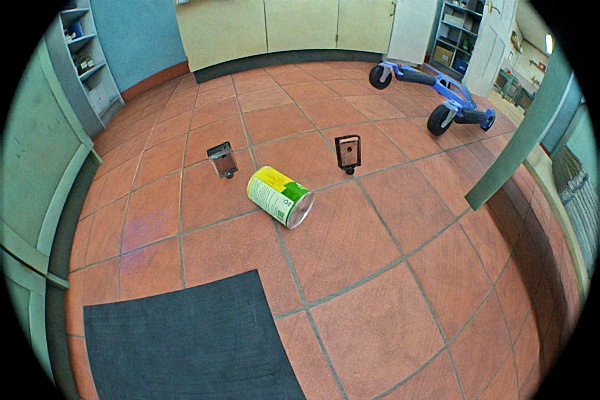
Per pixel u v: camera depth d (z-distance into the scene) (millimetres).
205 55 712
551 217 299
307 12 683
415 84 895
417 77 689
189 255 306
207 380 176
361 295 268
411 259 296
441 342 198
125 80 851
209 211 361
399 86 815
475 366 142
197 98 726
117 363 143
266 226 343
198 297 259
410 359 193
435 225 333
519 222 314
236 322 240
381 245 316
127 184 418
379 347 215
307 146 472
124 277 263
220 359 202
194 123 577
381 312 249
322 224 344
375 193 384
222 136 511
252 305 257
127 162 483
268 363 204
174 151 488
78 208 343
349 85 750
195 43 631
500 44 562
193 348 205
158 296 252
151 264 288
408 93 764
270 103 625
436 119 461
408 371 180
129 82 888
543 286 164
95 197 394
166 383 155
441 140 523
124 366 147
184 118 613
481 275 254
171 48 887
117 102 887
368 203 369
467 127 625
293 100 638
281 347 222
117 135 636
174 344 204
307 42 850
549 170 165
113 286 246
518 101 2193
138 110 790
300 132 510
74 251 270
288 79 784
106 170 474
